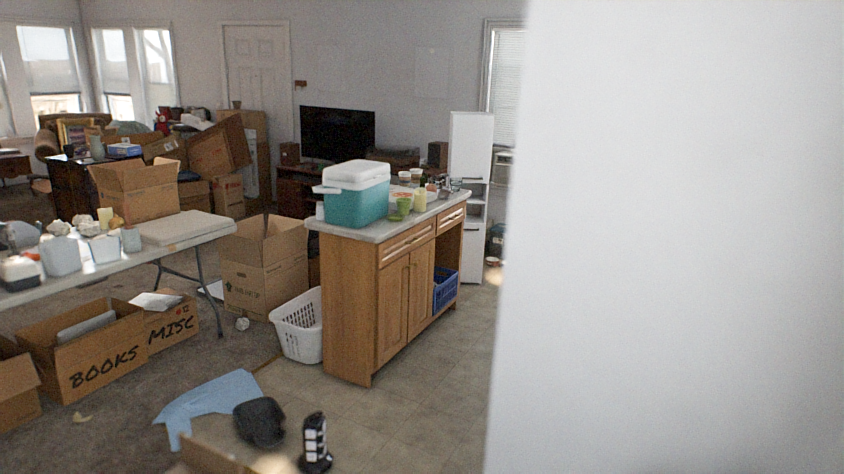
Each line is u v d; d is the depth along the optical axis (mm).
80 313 3025
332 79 5674
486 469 1536
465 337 3512
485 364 3206
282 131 6214
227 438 2523
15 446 2435
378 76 5395
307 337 3042
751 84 980
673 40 1020
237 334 3464
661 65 1041
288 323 3059
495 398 1452
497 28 4697
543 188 1224
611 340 1246
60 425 2584
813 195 980
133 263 2690
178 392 2855
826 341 1035
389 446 2505
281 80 6014
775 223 1022
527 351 1363
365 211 2727
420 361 3216
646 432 1267
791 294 1042
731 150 1024
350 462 2398
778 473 1146
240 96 6398
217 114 6123
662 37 1027
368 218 2770
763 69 965
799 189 988
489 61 4791
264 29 5931
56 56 7242
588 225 1198
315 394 2872
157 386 2901
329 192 2695
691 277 1122
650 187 1112
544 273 1281
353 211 2683
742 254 1064
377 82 5419
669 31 1019
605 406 1300
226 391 2866
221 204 5728
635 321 1206
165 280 4244
